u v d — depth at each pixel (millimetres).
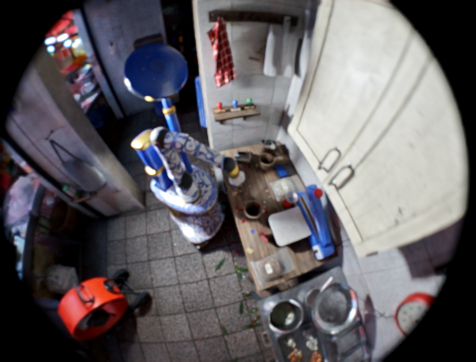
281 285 1272
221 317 1233
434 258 270
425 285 281
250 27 645
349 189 435
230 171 745
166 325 1150
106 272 1379
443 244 242
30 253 652
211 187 1124
